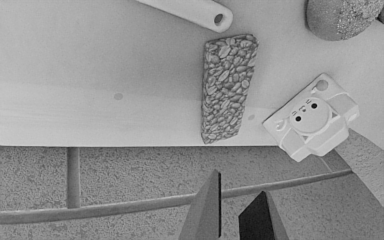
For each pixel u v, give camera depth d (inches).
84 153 8.69
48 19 4.83
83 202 7.24
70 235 6.33
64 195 7.16
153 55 6.46
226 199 9.72
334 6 6.04
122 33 5.70
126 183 8.43
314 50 8.59
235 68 7.13
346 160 17.07
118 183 8.30
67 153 8.41
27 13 4.56
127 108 7.57
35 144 7.26
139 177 8.86
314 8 6.43
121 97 7.17
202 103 8.64
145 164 9.45
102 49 5.82
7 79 5.40
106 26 5.44
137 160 9.45
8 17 4.45
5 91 5.64
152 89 7.30
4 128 6.40
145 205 8.20
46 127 6.95
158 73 6.95
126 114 7.74
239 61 6.96
